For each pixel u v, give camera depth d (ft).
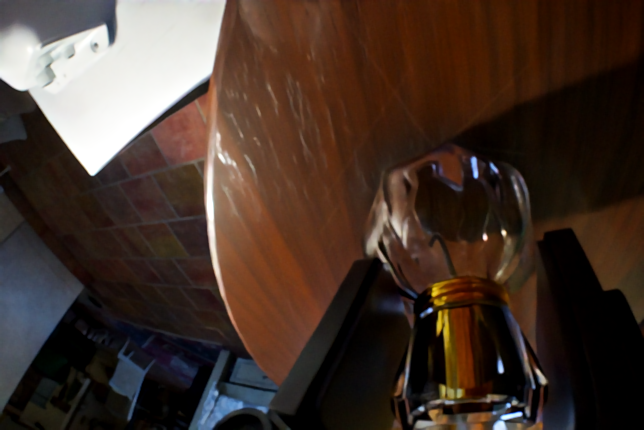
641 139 0.185
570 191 0.250
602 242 0.275
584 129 0.206
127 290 6.622
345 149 0.291
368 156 0.291
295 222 0.375
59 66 0.815
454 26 0.191
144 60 0.806
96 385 15.073
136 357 12.392
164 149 3.343
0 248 4.490
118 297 7.191
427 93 0.234
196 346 7.949
